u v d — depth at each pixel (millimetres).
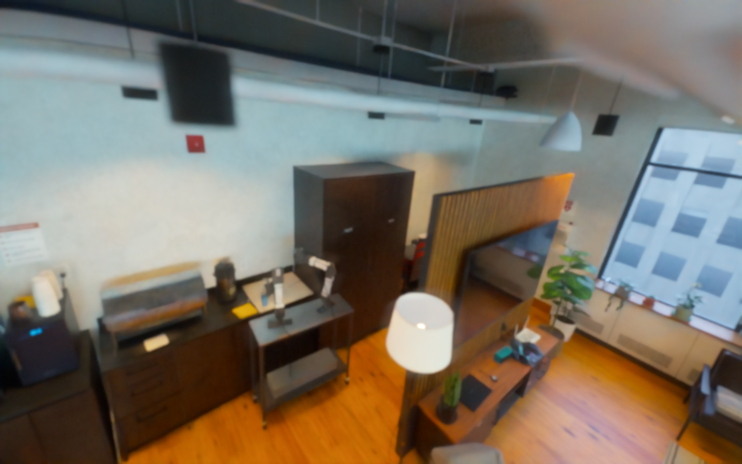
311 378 2956
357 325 3633
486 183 5138
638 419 3212
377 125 3598
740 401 2885
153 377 2369
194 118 691
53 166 2051
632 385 3619
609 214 3968
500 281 2545
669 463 2811
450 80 4128
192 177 2558
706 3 216
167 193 2487
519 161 4677
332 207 2821
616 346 4043
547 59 2782
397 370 3447
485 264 2257
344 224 2983
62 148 2049
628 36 294
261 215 3038
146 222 2465
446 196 1846
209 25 2310
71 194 2148
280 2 2554
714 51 338
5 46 1145
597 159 3964
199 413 2726
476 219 2141
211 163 2611
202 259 2824
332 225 2891
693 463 2827
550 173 4388
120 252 2426
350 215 2995
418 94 3267
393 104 2343
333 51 2963
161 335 2449
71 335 2064
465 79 4315
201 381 2634
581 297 3413
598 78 3831
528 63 2998
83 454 2154
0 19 1450
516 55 2963
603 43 345
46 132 1982
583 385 3540
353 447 2667
